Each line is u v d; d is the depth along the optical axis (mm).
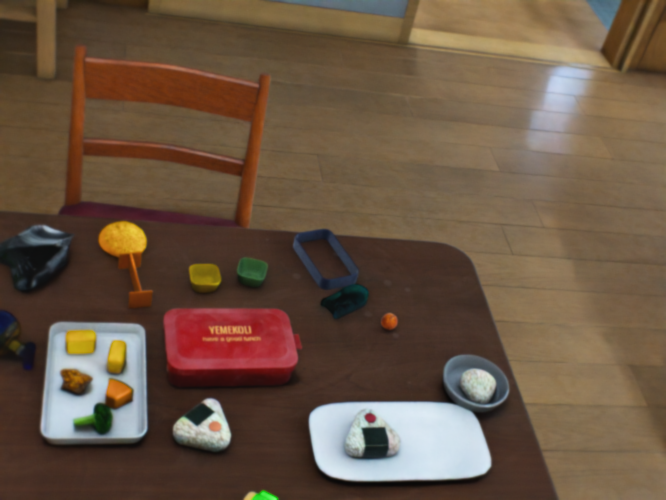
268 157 3120
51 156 2884
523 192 3277
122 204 2778
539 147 3538
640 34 4081
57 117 3047
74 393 1272
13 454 1183
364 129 3380
